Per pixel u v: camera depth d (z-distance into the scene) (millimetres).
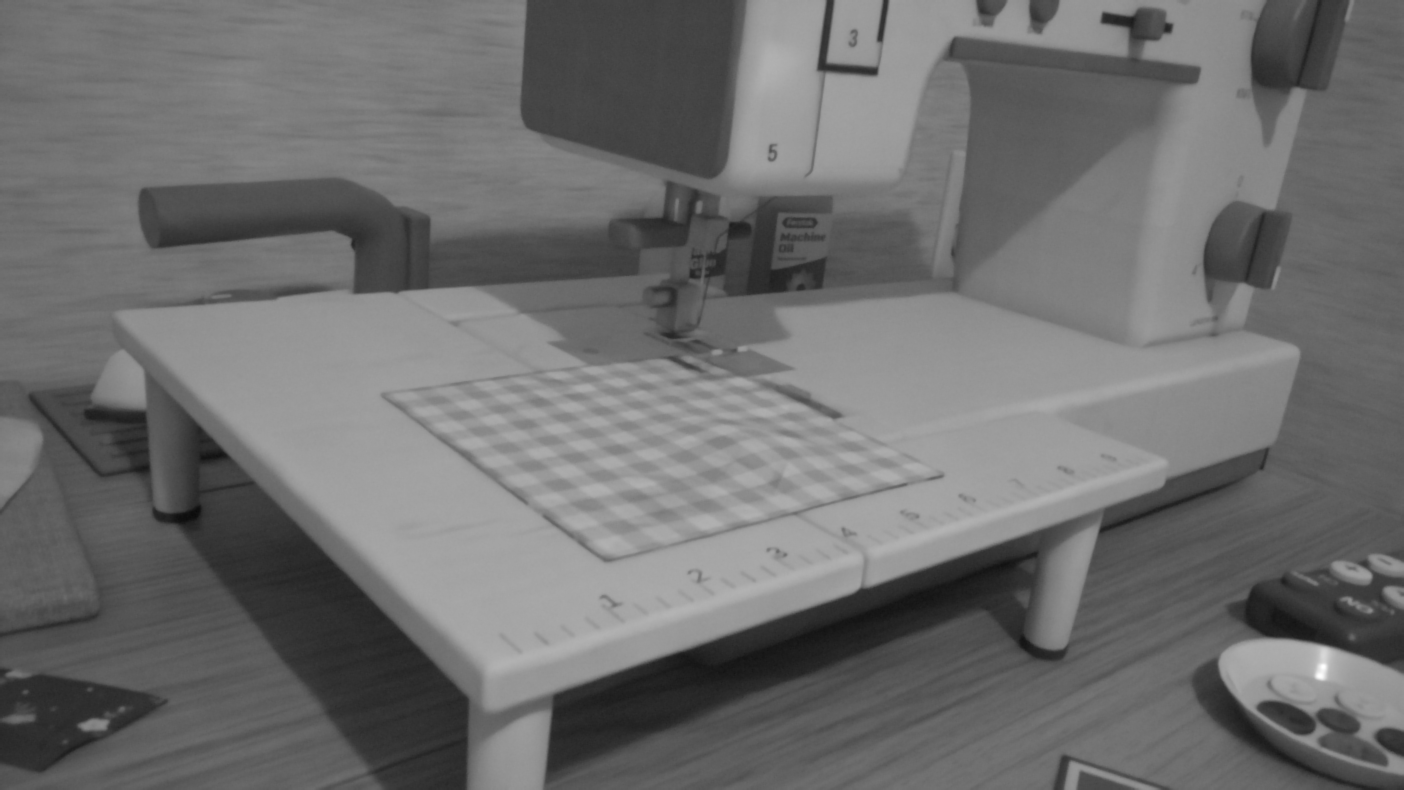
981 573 467
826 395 413
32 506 405
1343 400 1029
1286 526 554
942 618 427
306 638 367
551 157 718
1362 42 983
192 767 303
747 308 522
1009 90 545
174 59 563
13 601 348
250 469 316
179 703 328
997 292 585
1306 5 495
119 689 330
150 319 408
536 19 395
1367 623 420
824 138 356
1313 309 1039
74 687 328
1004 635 420
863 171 373
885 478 338
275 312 434
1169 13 458
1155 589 471
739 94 333
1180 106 489
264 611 379
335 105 621
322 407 345
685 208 416
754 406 388
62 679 331
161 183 577
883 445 365
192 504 433
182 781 297
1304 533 548
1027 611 411
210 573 399
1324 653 410
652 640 249
